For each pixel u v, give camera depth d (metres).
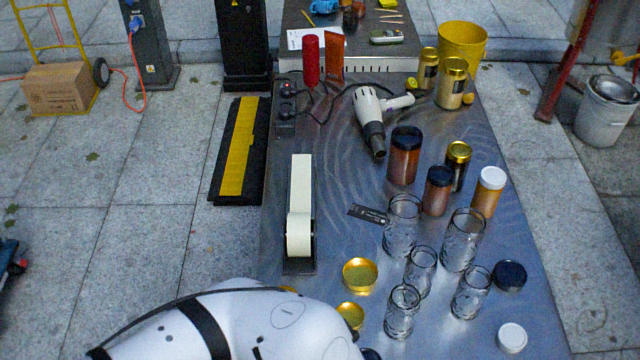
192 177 2.579
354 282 1.129
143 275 2.150
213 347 0.565
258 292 0.596
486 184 1.169
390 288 1.119
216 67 3.315
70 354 1.873
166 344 0.543
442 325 1.050
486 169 1.195
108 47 3.368
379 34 1.802
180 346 0.547
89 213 2.409
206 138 2.797
